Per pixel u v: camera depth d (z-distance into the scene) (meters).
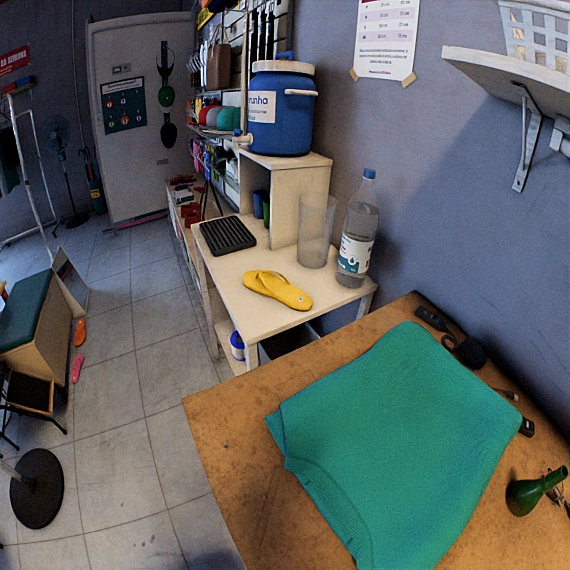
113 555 0.595
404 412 0.368
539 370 0.369
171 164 2.414
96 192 2.666
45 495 0.643
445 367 0.395
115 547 0.623
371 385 0.385
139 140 2.098
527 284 0.377
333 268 0.816
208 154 1.720
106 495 0.777
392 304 0.594
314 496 0.287
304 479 0.301
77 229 2.552
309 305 0.659
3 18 0.838
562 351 0.319
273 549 0.236
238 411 0.381
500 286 0.433
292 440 0.327
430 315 0.551
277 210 0.797
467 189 0.451
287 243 0.888
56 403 1.027
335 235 0.904
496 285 0.442
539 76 0.145
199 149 1.952
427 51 0.406
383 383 0.398
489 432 0.292
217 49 1.078
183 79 2.004
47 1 1.127
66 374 1.179
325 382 0.382
